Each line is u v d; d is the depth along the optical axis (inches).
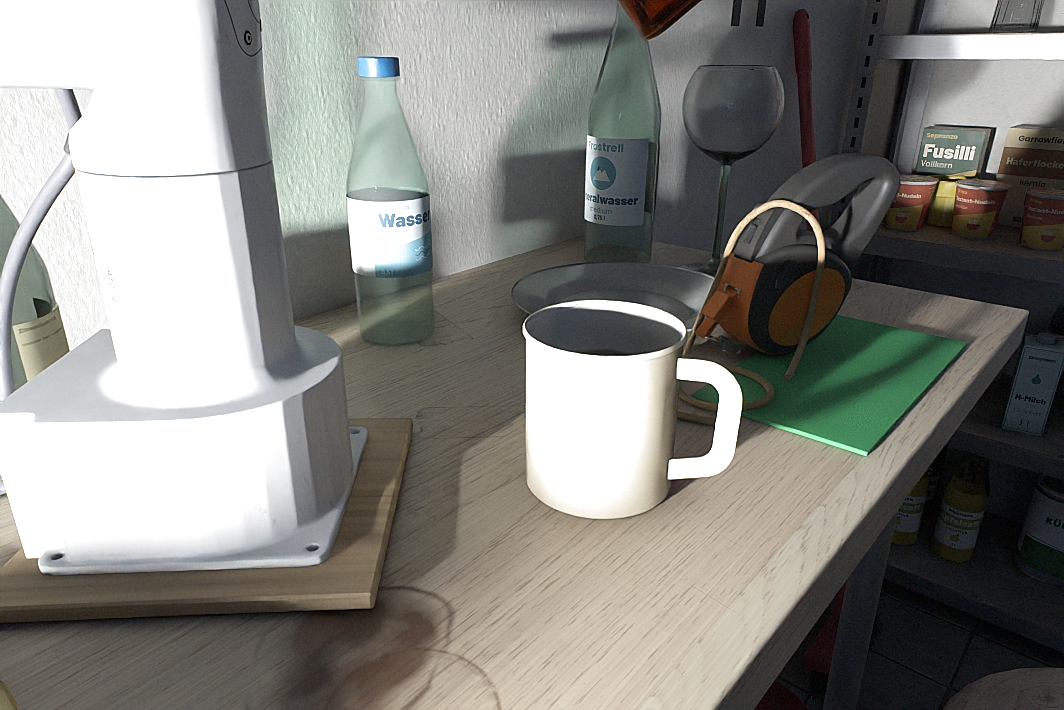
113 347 15.87
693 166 46.56
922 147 68.28
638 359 14.57
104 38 11.44
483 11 30.54
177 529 13.70
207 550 13.93
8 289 15.16
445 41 29.45
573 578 14.31
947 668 64.85
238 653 12.58
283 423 13.78
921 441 19.34
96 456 13.06
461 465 18.04
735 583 14.23
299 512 14.59
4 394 15.57
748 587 14.13
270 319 14.10
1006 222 65.86
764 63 50.19
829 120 61.26
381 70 22.27
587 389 14.87
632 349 17.73
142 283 12.86
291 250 26.57
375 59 22.13
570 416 15.23
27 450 13.40
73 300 21.69
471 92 31.13
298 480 14.38
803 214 22.15
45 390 13.96
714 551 15.10
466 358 24.05
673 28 41.10
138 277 12.83
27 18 11.24
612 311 17.57
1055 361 60.34
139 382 13.69
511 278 32.08
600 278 30.27
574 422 15.24
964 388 22.28
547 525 15.85
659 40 40.39
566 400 15.14
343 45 26.13
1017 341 28.26
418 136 29.59
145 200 12.31
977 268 59.15
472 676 12.13
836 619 62.74
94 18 11.30
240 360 13.79
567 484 15.86
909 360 23.81
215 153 12.47
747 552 15.09
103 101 11.90
